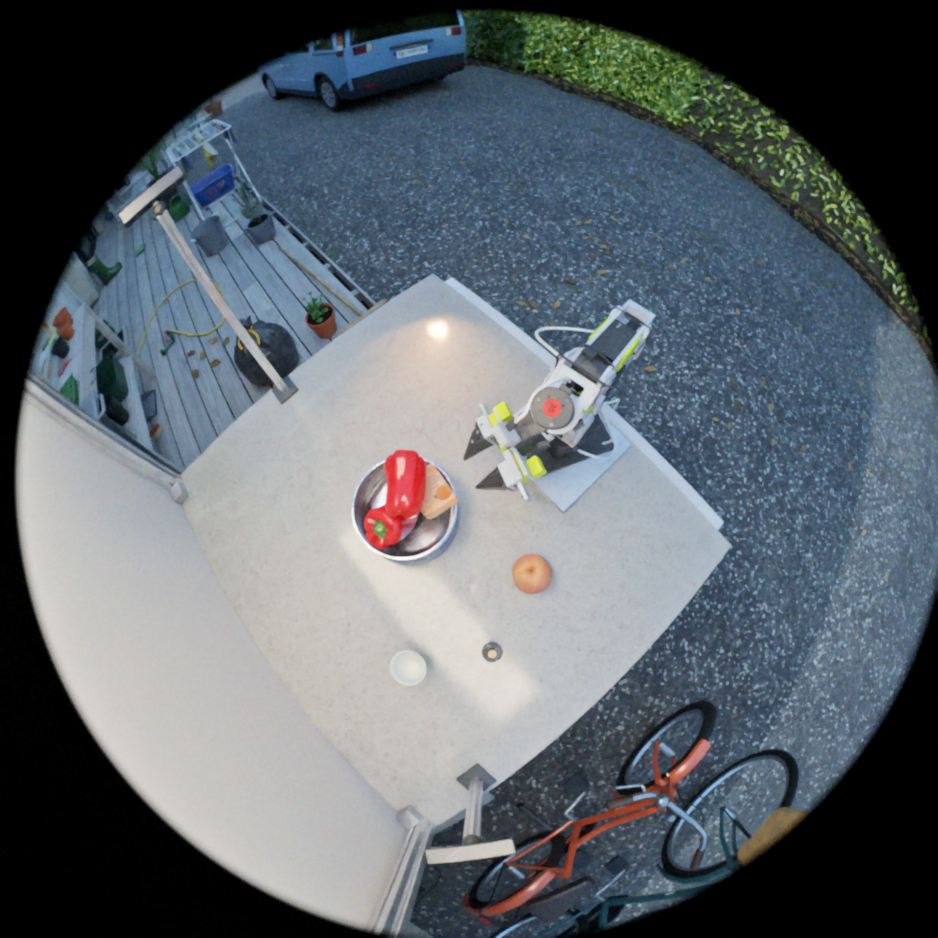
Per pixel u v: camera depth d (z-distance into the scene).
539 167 2.747
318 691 0.758
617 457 0.912
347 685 0.765
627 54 2.832
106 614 0.386
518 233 2.407
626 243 2.395
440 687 0.767
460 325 1.052
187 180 3.244
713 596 1.653
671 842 1.097
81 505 0.458
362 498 0.844
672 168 2.866
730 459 1.872
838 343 2.185
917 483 1.802
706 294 2.253
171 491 0.871
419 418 0.962
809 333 2.191
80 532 0.422
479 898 0.946
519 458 0.687
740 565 1.694
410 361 1.016
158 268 2.547
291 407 0.980
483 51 4.138
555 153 2.858
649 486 0.902
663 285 2.262
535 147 2.898
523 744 0.723
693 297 2.237
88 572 0.395
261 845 0.310
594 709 1.511
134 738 0.280
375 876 0.410
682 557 0.847
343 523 0.881
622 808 1.020
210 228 2.427
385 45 2.533
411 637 0.802
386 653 0.790
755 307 2.241
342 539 0.870
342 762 0.685
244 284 2.334
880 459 1.868
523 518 0.882
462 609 0.821
